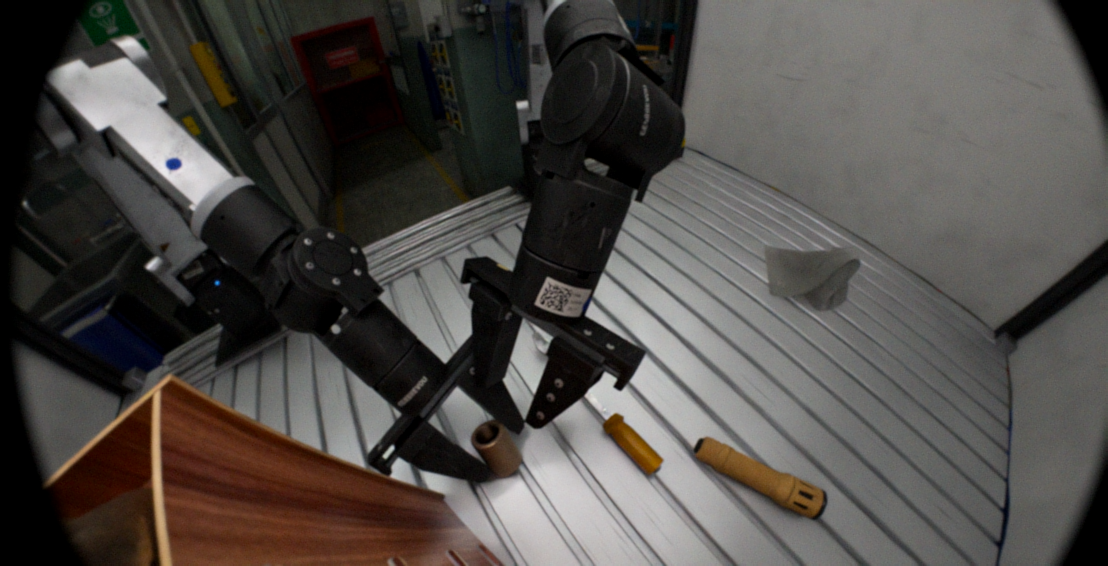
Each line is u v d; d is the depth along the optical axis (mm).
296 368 346
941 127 323
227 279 314
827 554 195
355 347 190
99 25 360
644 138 149
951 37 249
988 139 267
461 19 1152
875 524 203
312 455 115
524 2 283
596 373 182
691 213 575
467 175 2068
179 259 240
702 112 724
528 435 300
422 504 196
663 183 659
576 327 187
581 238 161
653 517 241
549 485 265
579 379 188
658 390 331
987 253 324
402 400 207
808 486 223
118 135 93
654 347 370
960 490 199
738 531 224
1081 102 146
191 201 128
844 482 238
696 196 620
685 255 487
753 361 353
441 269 477
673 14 1749
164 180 116
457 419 311
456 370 247
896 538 191
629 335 395
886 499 216
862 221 513
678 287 439
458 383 239
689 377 340
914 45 297
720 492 251
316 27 2852
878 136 416
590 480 277
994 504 181
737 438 291
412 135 3407
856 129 444
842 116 457
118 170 140
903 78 336
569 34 149
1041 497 140
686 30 597
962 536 169
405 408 210
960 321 362
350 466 139
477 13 1115
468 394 249
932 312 385
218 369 326
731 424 297
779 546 217
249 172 978
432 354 237
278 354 360
